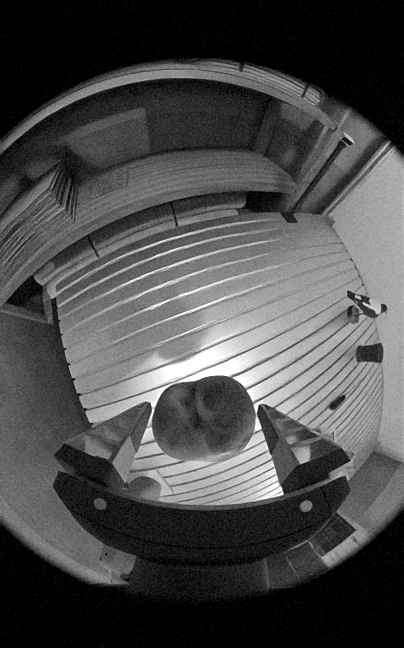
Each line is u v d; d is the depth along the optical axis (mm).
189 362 391
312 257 466
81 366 373
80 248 610
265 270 446
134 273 412
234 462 361
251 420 105
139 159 441
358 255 435
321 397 396
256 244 457
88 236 592
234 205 733
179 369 388
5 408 325
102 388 371
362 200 242
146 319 398
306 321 422
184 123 302
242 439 97
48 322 807
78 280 406
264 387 393
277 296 425
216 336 402
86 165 357
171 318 404
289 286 432
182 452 97
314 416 387
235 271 427
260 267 433
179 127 325
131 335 402
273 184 456
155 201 438
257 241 446
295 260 448
